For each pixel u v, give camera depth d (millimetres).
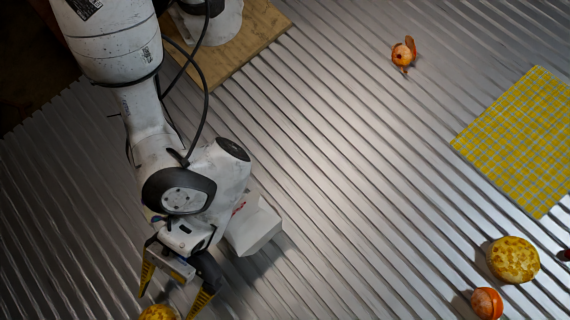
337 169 937
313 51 1035
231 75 1047
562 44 957
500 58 965
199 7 942
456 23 1004
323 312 830
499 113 911
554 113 893
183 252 660
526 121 896
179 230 678
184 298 886
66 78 2136
